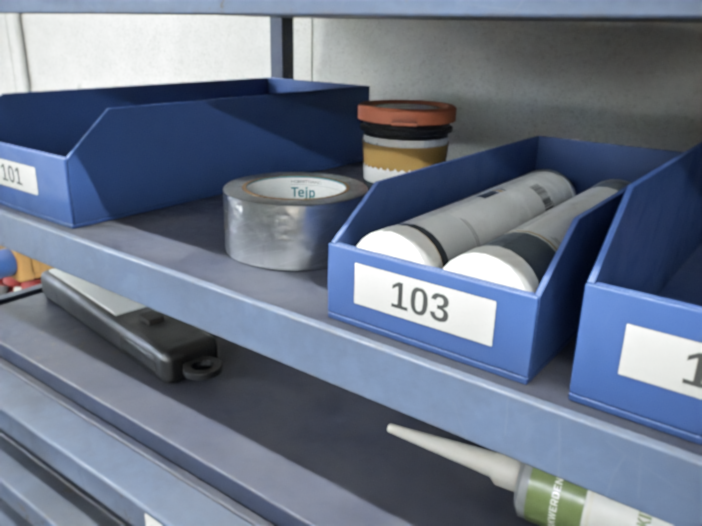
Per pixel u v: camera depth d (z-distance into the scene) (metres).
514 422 0.287
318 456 0.462
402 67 0.935
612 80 0.769
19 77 1.583
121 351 0.604
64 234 0.488
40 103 0.673
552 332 0.330
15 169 0.571
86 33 1.373
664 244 0.399
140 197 0.586
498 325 0.317
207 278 0.441
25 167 0.560
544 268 0.340
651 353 0.275
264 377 0.565
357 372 0.338
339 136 0.798
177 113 0.598
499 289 0.311
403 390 0.322
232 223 0.469
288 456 0.461
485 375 0.325
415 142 0.618
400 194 0.416
